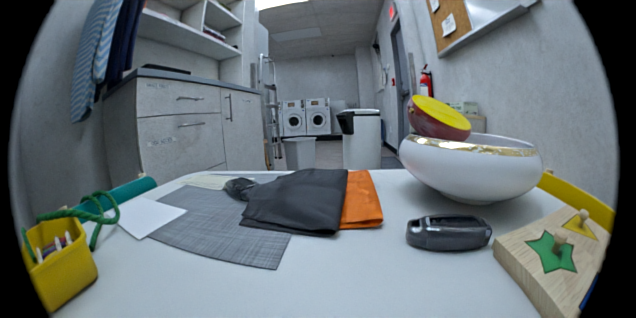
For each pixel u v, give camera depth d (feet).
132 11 0.872
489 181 0.455
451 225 0.467
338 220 0.633
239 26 4.701
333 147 14.244
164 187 1.156
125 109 1.619
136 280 0.318
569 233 0.173
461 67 3.162
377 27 11.527
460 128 0.783
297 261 0.496
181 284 0.361
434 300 0.295
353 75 19.742
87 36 0.746
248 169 4.549
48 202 0.647
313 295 0.372
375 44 12.778
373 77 17.037
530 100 1.374
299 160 6.898
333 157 10.694
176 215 0.726
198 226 0.658
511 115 1.882
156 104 1.896
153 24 1.988
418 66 5.367
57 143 0.882
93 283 0.214
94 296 0.176
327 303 0.347
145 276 0.347
